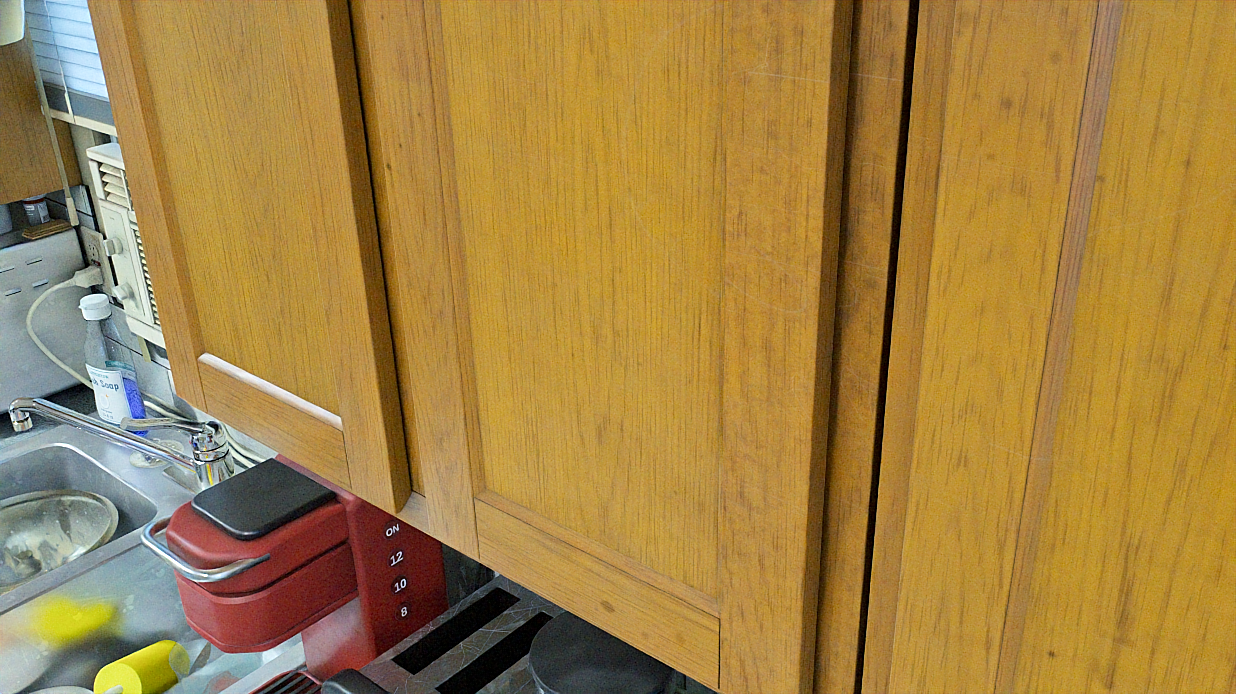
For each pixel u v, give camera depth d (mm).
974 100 465
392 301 833
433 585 1195
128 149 978
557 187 655
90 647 1527
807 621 646
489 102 668
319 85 761
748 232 566
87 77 1619
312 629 1223
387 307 840
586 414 711
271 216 876
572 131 632
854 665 654
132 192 1002
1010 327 490
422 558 1170
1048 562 528
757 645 671
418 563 1168
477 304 744
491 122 673
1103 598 516
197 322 1023
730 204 567
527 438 760
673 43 564
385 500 901
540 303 702
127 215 1620
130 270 1675
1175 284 445
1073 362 485
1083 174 450
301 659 1326
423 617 1196
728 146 555
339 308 844
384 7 688
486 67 659
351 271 816
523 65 638
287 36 765
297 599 1061
